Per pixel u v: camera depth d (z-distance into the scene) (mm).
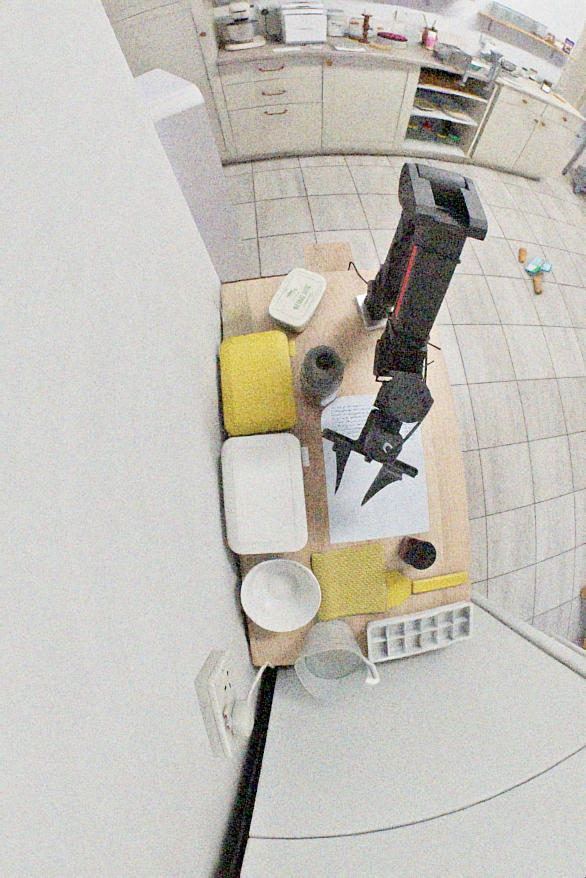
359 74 1084
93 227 210
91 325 220
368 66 1017
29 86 81
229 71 1042
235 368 619
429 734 333
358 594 584
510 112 1102
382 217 1686
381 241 1656
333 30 925
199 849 134
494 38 699
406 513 607
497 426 1453
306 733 397
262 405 604
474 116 1305
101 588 194
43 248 153
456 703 392
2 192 104
